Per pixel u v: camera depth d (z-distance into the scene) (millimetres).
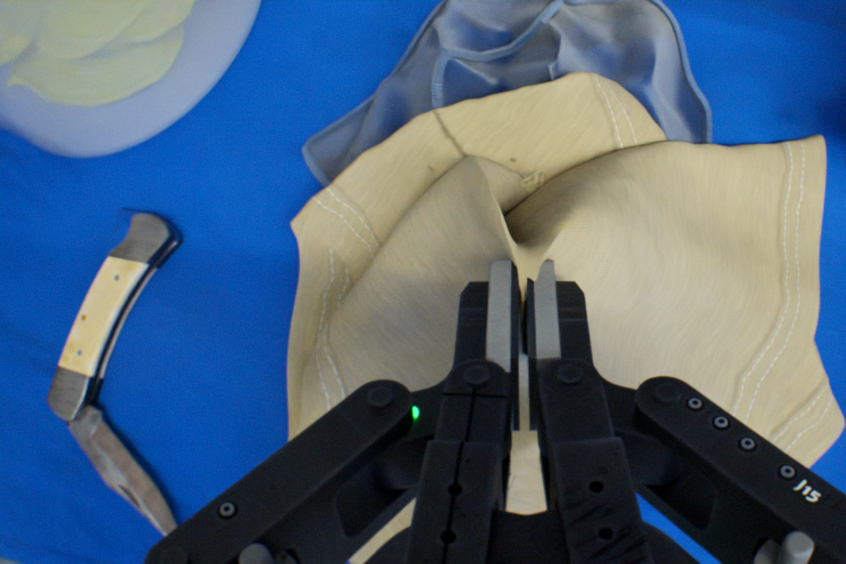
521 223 220
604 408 132
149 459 250
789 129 303
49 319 266
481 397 132
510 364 145
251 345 267
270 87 304
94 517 240
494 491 110
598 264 190
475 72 264
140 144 294
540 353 145
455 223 216
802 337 263
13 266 273
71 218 281
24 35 265
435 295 234
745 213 271
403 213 254
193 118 298
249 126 298
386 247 239
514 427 154
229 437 255
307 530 110
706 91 308
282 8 317
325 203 261
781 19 321
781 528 112
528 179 242
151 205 284
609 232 192
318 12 317
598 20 298
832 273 283
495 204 183
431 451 114
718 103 306
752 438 126
